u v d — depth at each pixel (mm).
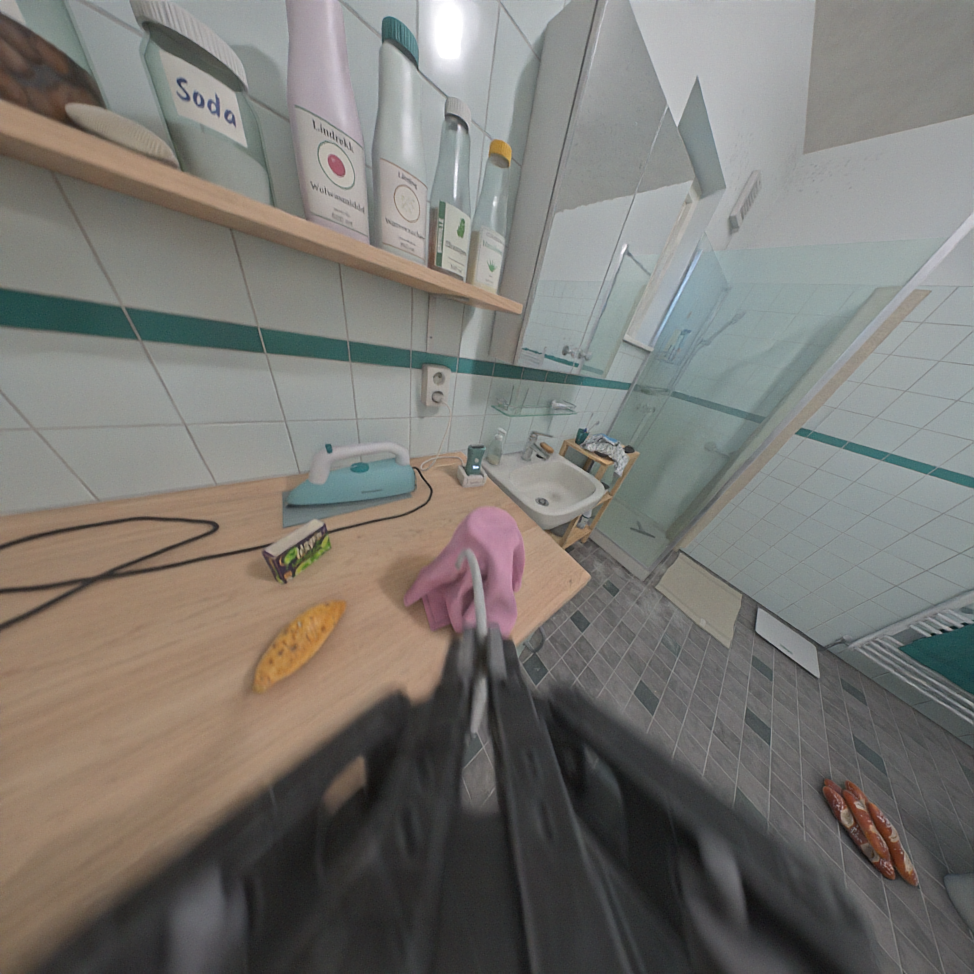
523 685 79
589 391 1277
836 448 1391
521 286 615
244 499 510
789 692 1263
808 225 1338
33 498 394
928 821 951
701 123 828
